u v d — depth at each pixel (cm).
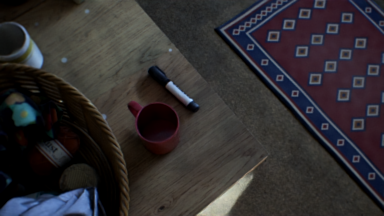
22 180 73.0
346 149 162.6
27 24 83.5
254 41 171.6
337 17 181.9
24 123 62.9
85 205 57.7
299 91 167.4
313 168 158.7
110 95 81.4
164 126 80.7
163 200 76.6
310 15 180.0
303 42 175.1
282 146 159.6
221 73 165.4
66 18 85.2
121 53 84.6
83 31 84.8
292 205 152.9
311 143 161.8
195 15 172.0
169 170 78.5
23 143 66.3
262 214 150.2
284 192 154.0
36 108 65.7
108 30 85.8
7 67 64.4
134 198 75.9
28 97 66.7
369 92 172.3
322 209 154.1
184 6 172.6
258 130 160.2
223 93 162.8
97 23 85.9
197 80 85.2
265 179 154.5
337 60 174.8
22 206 57.1
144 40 86.3
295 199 153.8
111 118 80.0
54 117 69.8
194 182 78.5
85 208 57.0
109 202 74.5
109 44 84.8
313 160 159.7
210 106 83.9
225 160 80.8
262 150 82.6
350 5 185.1
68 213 54.3
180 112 82.5
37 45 82.4
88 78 81.8
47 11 85.1
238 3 177.1
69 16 85.4
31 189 72.8
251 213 149.7
